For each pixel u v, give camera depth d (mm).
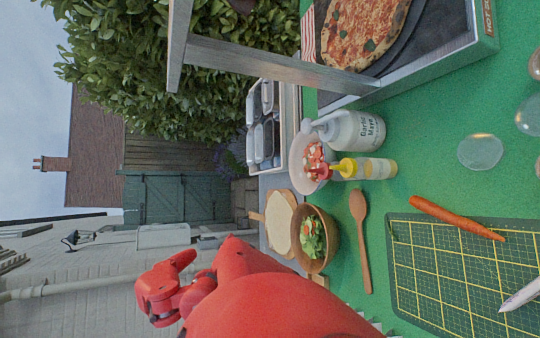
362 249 653
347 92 554
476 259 429
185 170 4237
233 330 59
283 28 1426
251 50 405
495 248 406
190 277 2521
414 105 547
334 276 777
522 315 375
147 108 2590
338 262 762
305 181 869
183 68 1793
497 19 417
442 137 490
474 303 431
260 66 430
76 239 2800
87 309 2142
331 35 663
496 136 412
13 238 3651
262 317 57
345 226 739
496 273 404
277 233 1130
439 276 484
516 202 387
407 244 548
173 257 186
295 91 1008
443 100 491
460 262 452
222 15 1330
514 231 385
